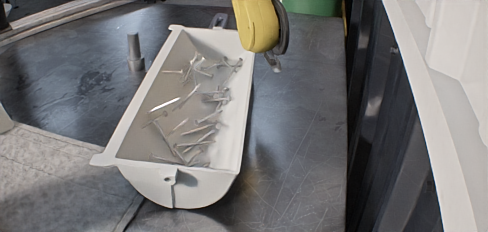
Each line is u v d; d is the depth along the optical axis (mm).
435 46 219
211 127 516
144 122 450
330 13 1036
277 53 499
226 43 651
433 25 221
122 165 372
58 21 849
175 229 384
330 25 824
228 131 486
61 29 833
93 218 387
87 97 589
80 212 393
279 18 476
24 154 468
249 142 499
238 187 434
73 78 640
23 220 377
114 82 626
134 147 415
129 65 650
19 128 515
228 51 660
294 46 732
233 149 428
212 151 472
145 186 389
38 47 756
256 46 472
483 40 179
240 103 505
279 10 468
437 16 213
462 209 141
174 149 463
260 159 472
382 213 309
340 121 534
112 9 925
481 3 182
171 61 567
